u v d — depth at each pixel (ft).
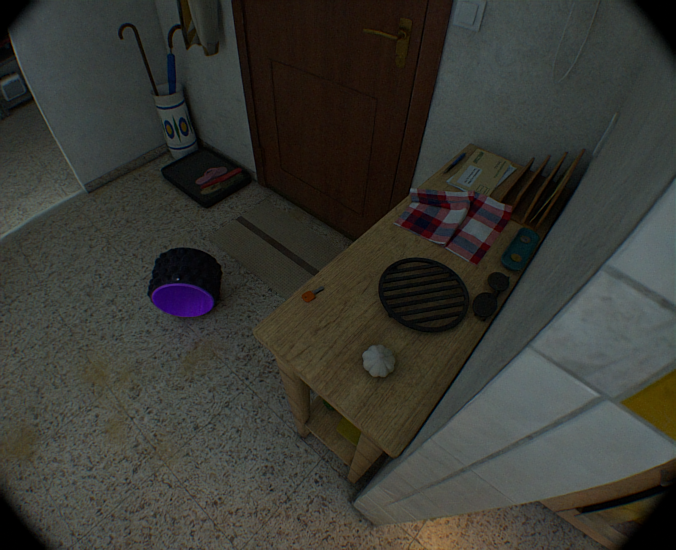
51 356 4.636
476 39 2.996
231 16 4.839
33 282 5.439
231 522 3.535
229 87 5.930
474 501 1.169
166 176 7.084
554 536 3.434
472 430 0.868
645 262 0.363
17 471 3.612
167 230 6.271
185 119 7.075
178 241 6.107
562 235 1.252
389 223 2.758
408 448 1.671
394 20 3.382
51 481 3.613
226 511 3.602
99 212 6.544
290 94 5.048
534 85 2.909
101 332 4.925
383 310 2.244
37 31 4.615
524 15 2.615
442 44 3.195
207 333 4.990
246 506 3.646
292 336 2.109
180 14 4.689
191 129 7.344
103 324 5.010
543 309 0.635
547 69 2.758
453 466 1.098
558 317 0.495
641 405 0.469
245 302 5.344
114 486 3.670
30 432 3.948
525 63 2.848
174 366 4.655
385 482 1.891
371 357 1.915
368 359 1.919
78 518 3.399
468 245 2.622
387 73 3.821
